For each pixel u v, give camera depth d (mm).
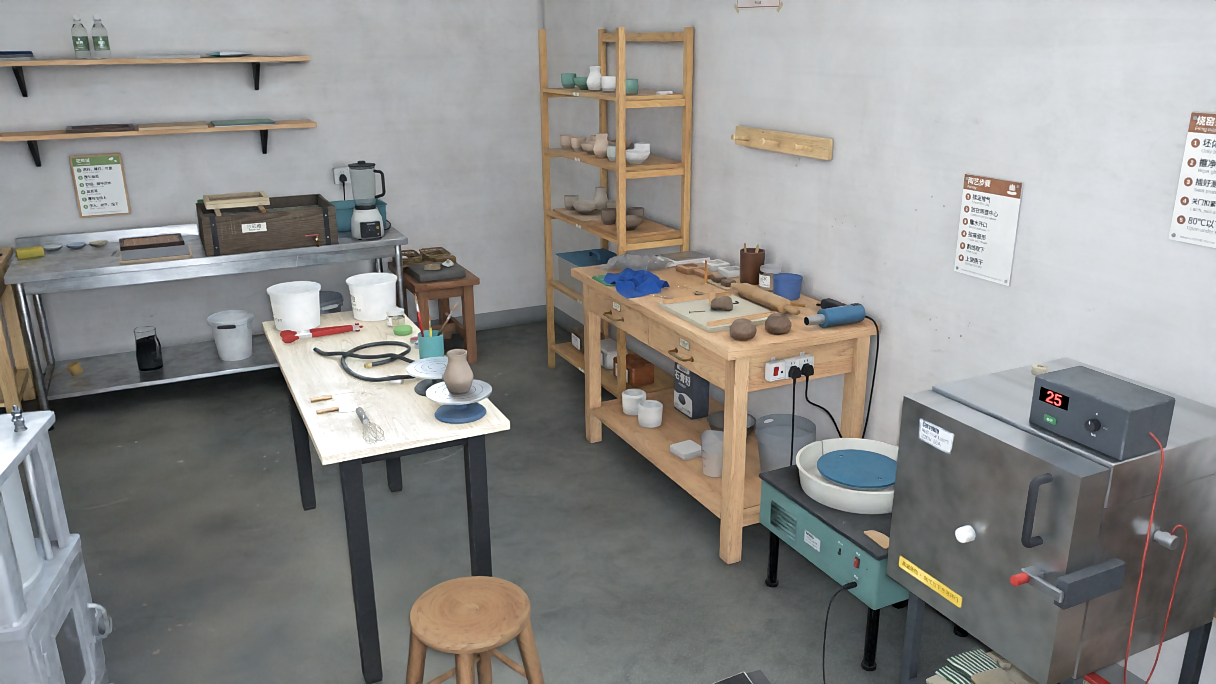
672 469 3549
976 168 2722
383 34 5079
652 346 3502
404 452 2496
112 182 4699
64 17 4428
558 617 2936
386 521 3528
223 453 4119
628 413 4056
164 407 4640
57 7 4406
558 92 4490
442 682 2644
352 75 5069
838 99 3221
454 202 5518
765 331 3114
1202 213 2144
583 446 4160
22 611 2124
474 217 5599
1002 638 2005
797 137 3425
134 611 2985
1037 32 2473
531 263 5847
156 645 2816
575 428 4352
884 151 3054
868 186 3147
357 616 2578
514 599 2336
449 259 5267
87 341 4864
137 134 4480
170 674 2687
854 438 3062
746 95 3710
